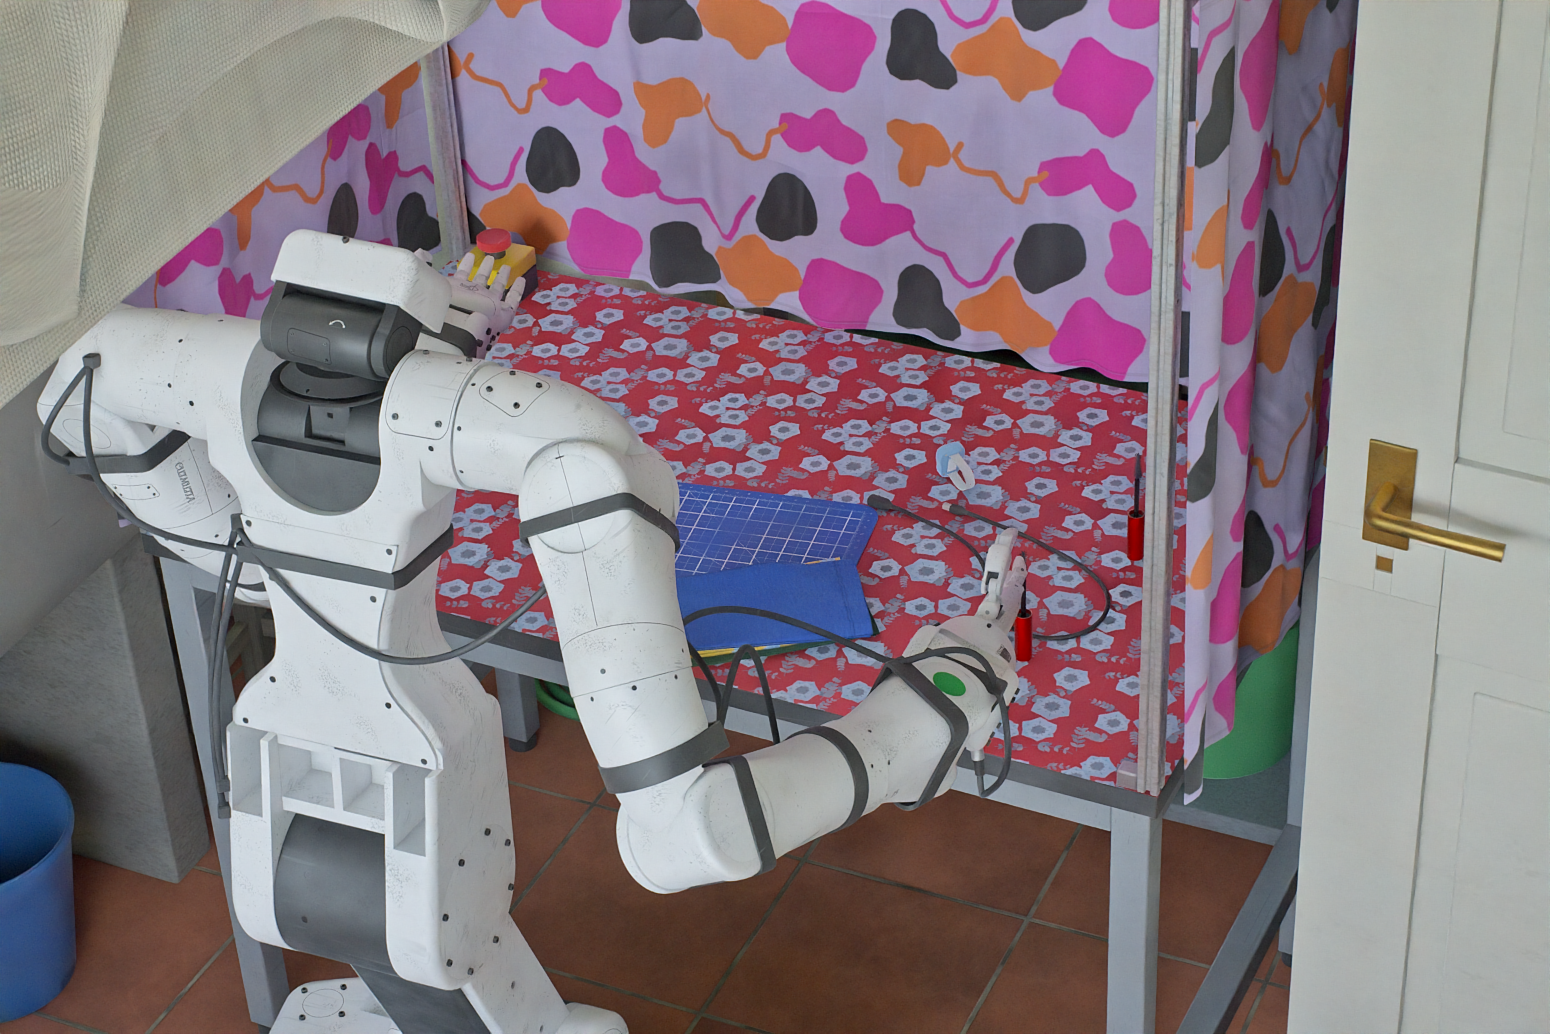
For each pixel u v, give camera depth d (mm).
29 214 780
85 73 788
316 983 3009
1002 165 3185
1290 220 2569
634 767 2182
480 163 3504
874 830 3751
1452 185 2333
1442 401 2440
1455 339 2404
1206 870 3654
